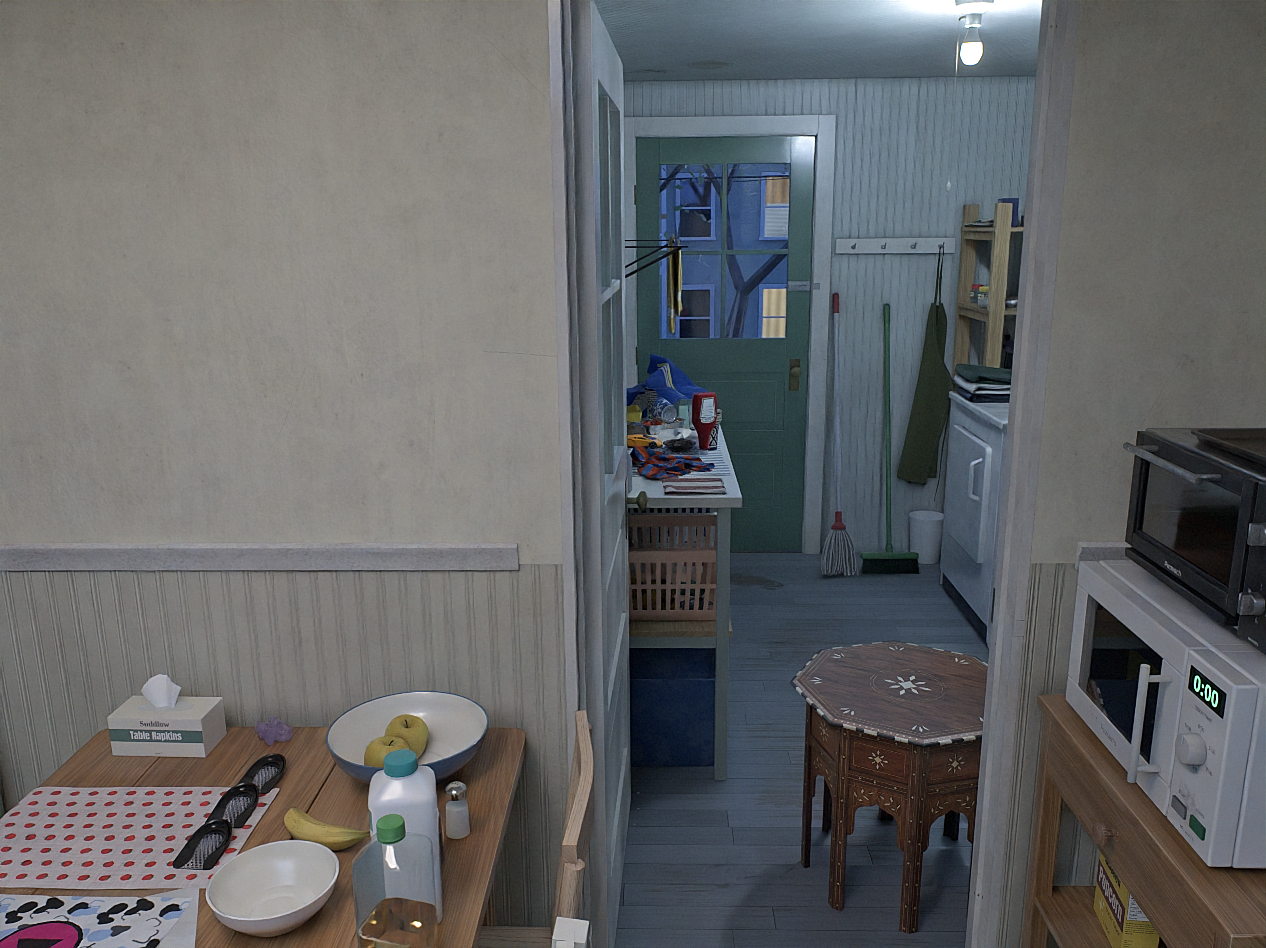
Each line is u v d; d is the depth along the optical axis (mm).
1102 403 1739
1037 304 1719
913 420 4944
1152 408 1739
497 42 1623
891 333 4899
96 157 1681
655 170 4748
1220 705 1289
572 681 1888
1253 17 1587
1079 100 1622
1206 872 1335
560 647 1872
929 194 4740
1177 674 1397
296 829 1522
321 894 1322
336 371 1758
